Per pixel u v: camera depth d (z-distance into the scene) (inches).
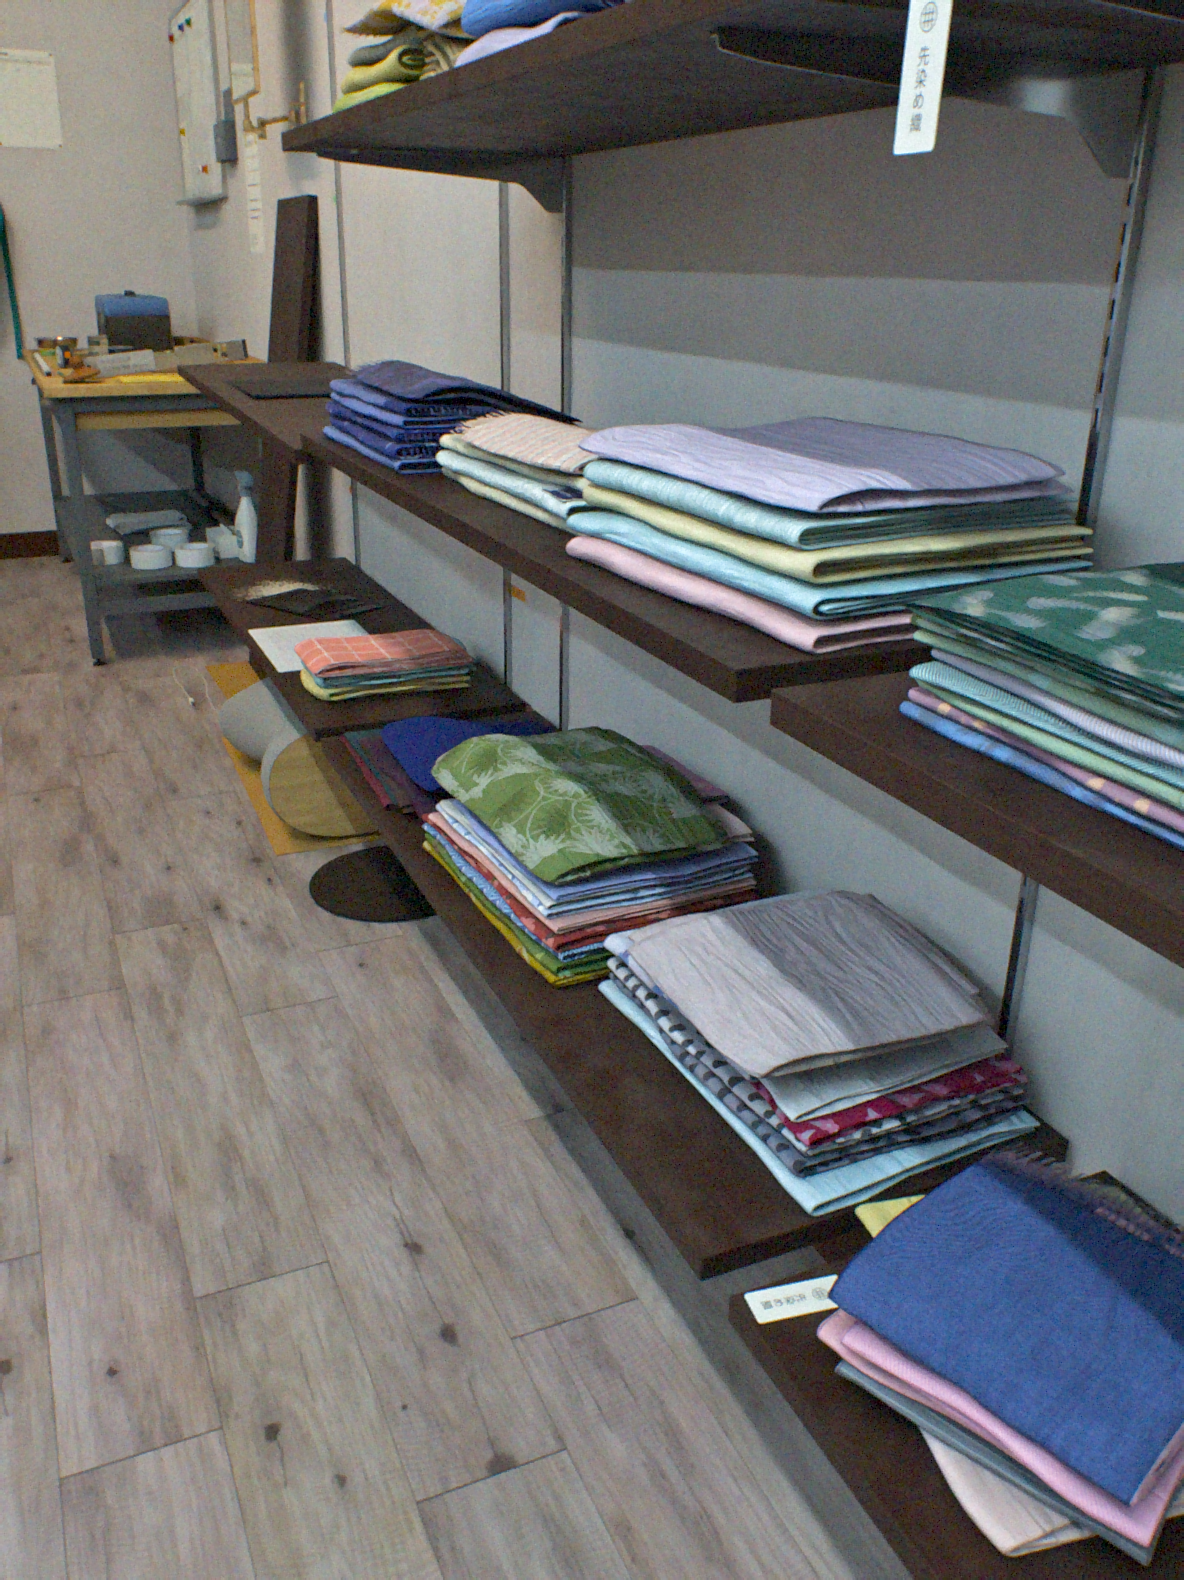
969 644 26.38
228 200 154.91
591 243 66.81
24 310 180.55
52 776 111.64
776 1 26.09
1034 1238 32.98
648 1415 50.64
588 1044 47.57
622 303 64.58
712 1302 56.22
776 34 29.61
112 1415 50.27
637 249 62.33
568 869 51.99
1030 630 24.16
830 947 45.33
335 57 104.84
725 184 54.38
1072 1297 31.15
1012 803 23.34
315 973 81.59
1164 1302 31.03
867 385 47.56
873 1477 30.70
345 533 124.47
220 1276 57.25
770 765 57.81
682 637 33.31
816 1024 41.01
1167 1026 38.71
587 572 40.06
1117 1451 27.85
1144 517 36.81
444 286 88.48
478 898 57.03
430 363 93.59
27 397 184.49
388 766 69.32
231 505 184.66
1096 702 23.04
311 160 116.45
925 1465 31.02
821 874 55.21
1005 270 40.38
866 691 29.31
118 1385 51.62
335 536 128.46
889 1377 31.82
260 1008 77.72
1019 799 23.52
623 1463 48.59
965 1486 29.98
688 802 56.08
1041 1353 29.87
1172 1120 39.05
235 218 152.50
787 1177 40.21
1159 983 38.77
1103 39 29.83
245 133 140.73
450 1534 45.77
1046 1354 29.84
